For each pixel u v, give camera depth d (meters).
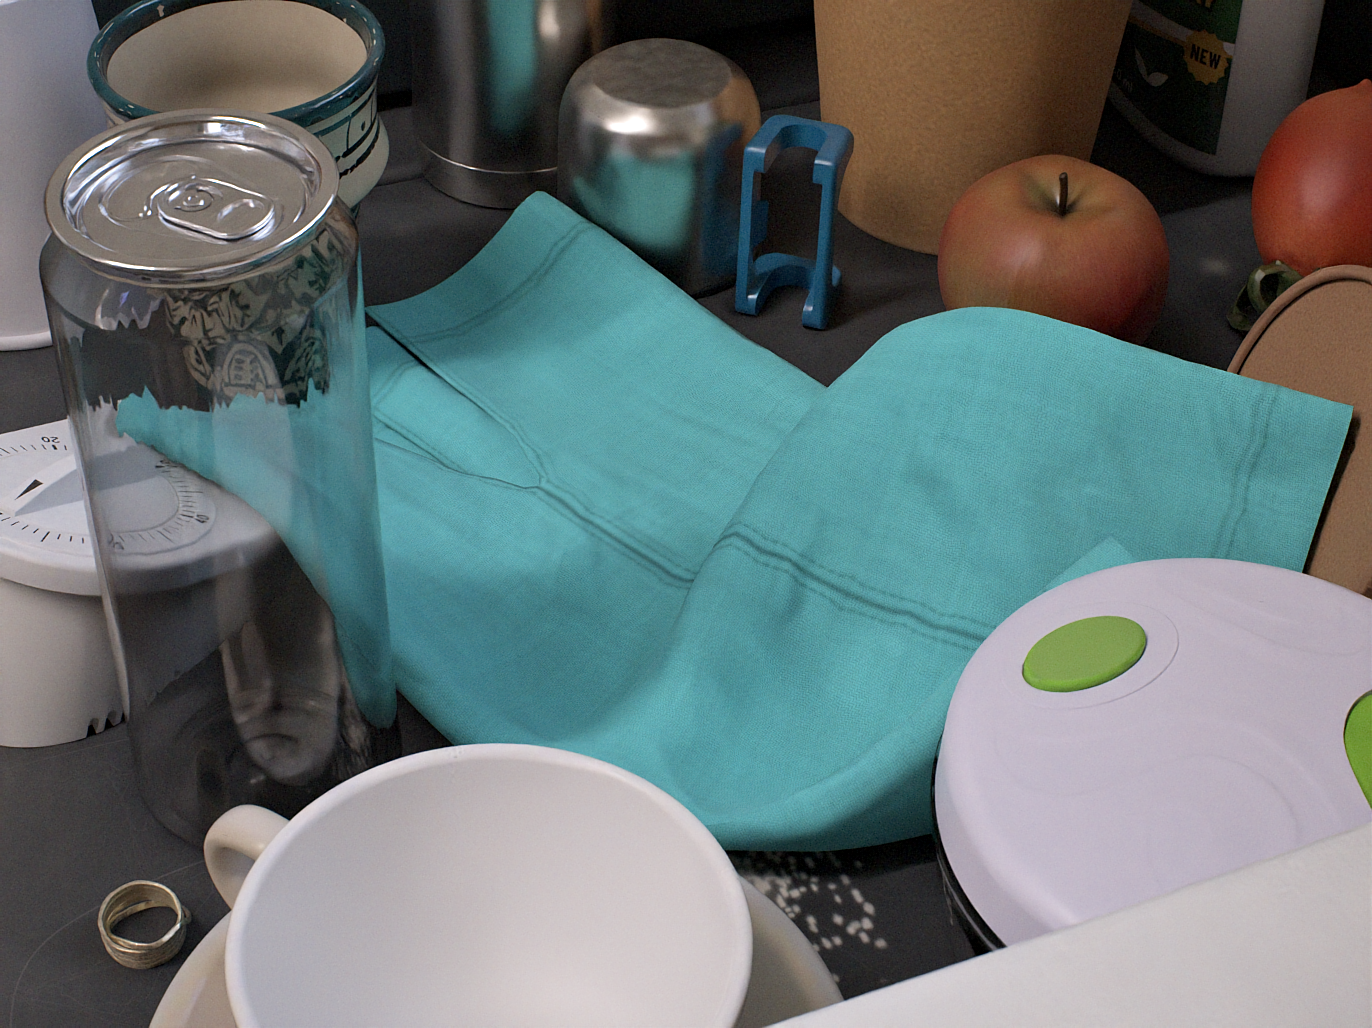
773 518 0.603
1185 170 0.808
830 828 0.541
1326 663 0.507
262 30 0.666
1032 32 0.699
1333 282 0.615
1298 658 0.508
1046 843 0.466
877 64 0.719
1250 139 0.788
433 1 0.732
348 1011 0.492
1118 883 0.458
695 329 0.707
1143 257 0.667
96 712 0.581
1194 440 0.591
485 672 0.590
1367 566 0.575
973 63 0.706
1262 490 0.593
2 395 0.688
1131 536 0.593
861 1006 0.332
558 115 0.753
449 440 0.666
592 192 0.719
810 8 0.861
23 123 0.669
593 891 0.505
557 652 0.607
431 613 0.600
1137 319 0.672
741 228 0.712
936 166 0.736
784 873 0.559
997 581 0.592
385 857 0.497
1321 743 0.488
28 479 0.574
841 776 0.539
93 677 0.575
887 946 0.543
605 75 0.718
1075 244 0.661
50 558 0.553
